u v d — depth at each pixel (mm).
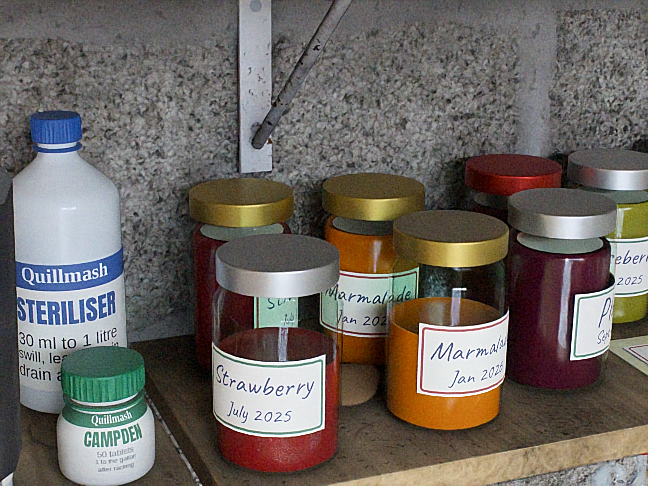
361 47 801
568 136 884
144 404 620
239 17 756
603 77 880
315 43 659
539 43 851
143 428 610
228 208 702
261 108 779
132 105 753
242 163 785
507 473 656
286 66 785
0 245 280
